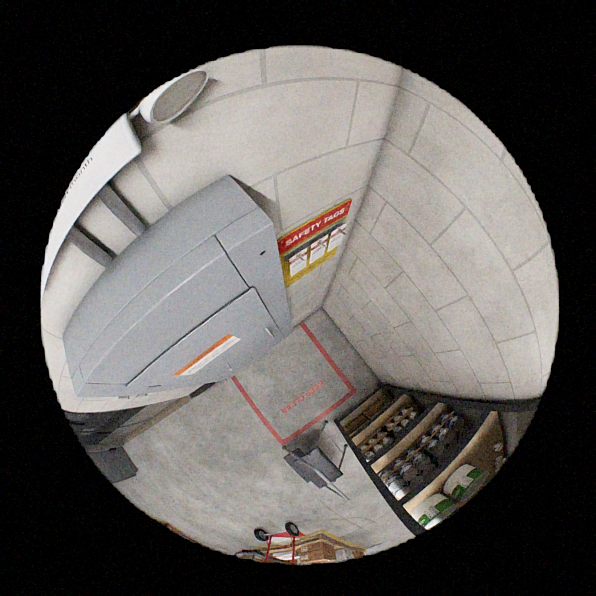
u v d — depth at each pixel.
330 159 0.412
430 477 0.480
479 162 0.238
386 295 0.972
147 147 0.159
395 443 0.893
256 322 0.578
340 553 0.977
